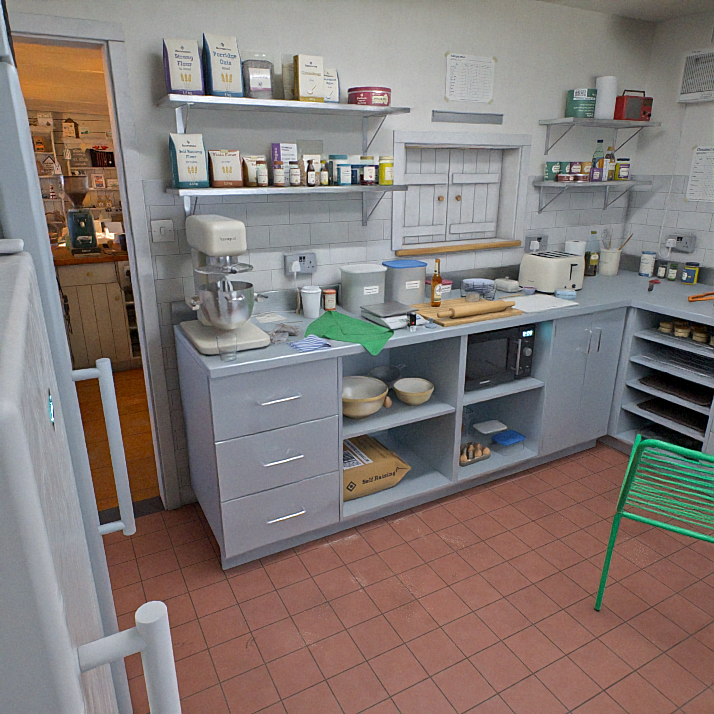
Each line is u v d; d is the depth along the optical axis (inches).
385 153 105.00
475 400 102.31
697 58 121.08
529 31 112.62
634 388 121.68
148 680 16.32
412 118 105.62
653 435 120.97
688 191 127.50
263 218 97.28
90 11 77.30
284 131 94.79
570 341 109.64
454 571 88.50
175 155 82.52
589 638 76.02
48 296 32.34
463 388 99.33
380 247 110.24
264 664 72.01
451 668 71.47
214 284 84.31
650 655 73.40
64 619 13.37
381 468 100.02
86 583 26.66
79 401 151.74
